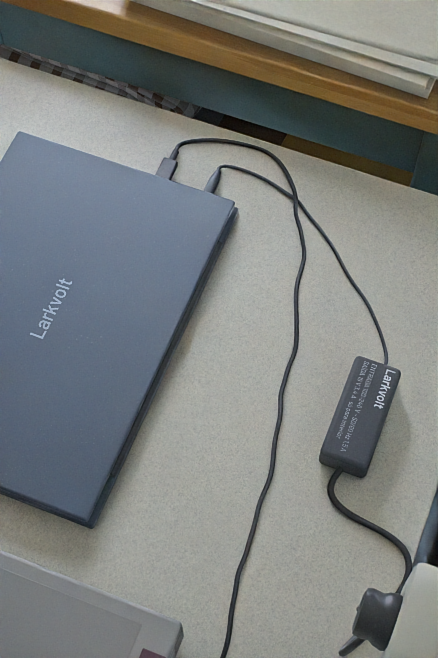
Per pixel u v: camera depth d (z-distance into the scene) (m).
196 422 1.037
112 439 1.004
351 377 1.028
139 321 1.060
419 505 1.001
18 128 1.194
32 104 1.209
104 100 1.212
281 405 1.041
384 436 1.032
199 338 1.078
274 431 1.030
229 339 1.077
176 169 1.170
